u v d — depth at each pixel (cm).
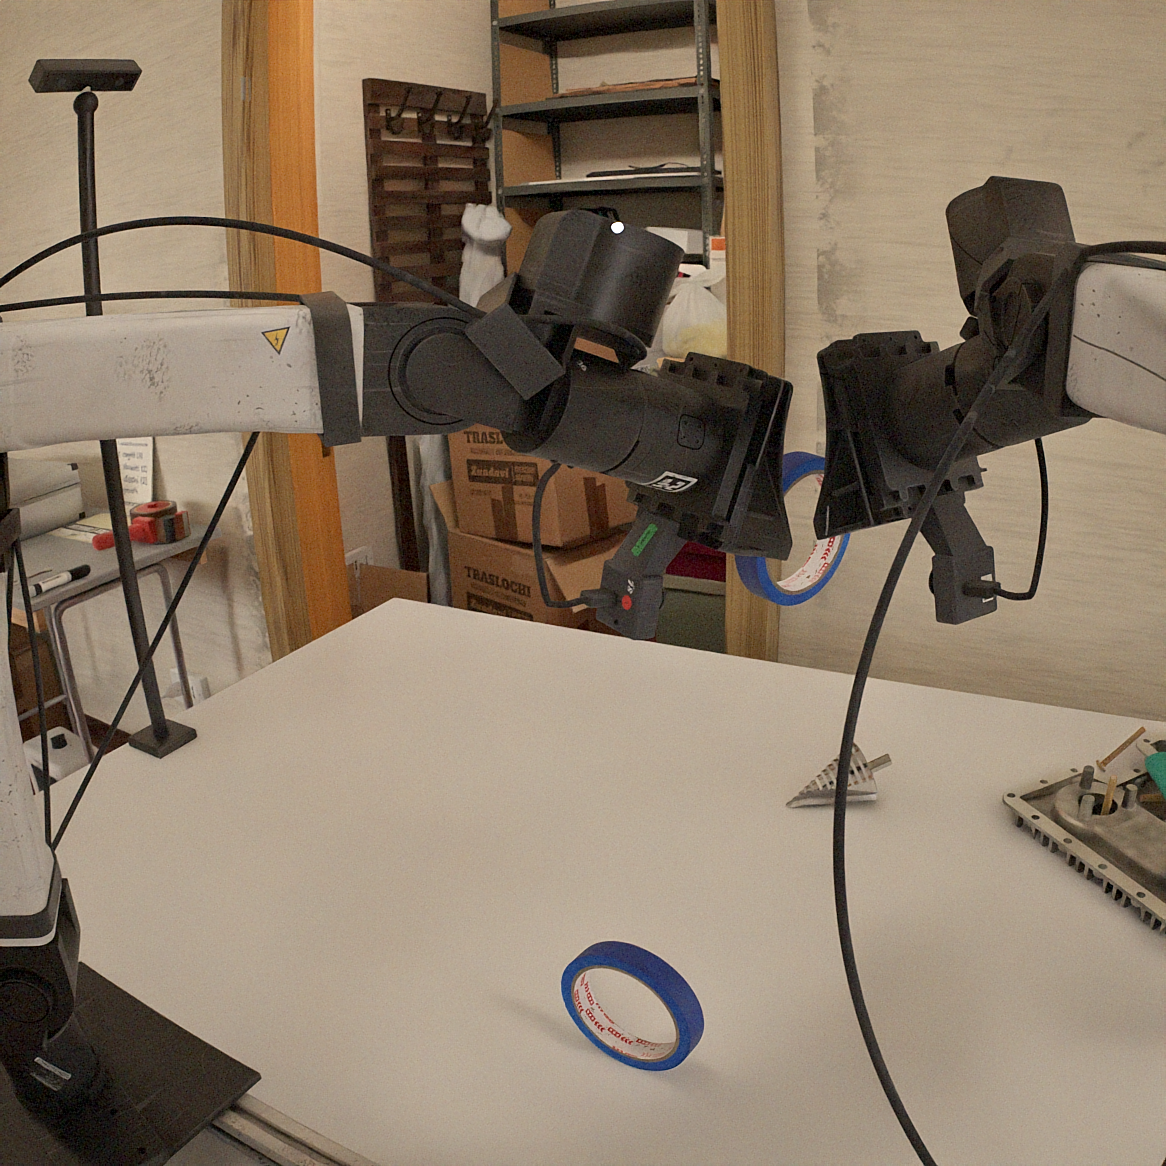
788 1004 64.4
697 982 67.4
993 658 126.9
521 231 342.2
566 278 44.7
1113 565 114.8
